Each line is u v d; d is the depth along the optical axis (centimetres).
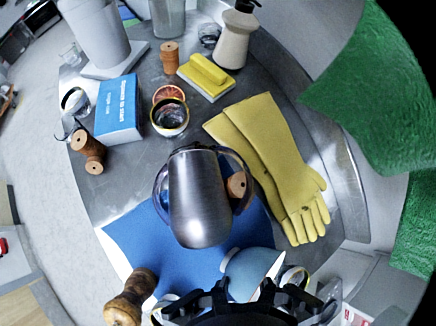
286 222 24.1
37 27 108.5
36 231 108.0
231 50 22.5
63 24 140.4
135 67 27.7
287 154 24.4
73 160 25.6
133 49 26.4
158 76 27.6
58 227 109.8
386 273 9.5
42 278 97.2
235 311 10.0
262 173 25.6
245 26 16.1
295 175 24.1
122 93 21.8
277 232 25.3
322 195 26.2
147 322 104.3
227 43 21.4
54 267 105.5
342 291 28.8
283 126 25.1
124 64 25.9
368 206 18.3
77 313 101.3
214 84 25.5
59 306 95.4
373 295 9.1
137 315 13.3
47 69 126.3
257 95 25.3
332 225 25.7
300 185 24.1
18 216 107.8
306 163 24.6
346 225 24.5
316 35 12.9
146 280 20.7
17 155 114.3
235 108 24.9
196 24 29.7
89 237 110.3
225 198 18.7
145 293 18.7
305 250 25.1
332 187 26.4
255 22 15.7
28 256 94.0
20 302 52.9
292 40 18.2
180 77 27.6
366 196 18.4
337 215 25.9
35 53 132.3
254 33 23.4
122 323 12.1
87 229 110.8
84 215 111.8
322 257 25.0
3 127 117.3
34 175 113.1
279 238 25.2
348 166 20.3
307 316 7.1
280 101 27.8
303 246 25.2
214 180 18.5
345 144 19.2
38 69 126.9
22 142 115.9
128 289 17.6
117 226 24.7
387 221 13.1
